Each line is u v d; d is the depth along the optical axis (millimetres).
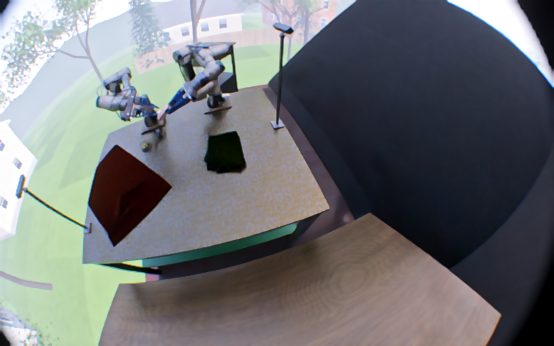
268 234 1190
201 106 1083
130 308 539
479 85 577
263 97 1123
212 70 636
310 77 2129
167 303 605
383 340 298
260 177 765
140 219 638
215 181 755
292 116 2267
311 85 2096
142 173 777
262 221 654
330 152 1764
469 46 548
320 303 537
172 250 578
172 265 1235
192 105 1097
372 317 402
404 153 1205
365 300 481
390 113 1333
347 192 1553
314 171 1771
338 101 1778
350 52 1713
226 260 1289
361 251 724
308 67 2184
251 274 758
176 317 534
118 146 892
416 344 214
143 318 499
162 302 608
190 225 640
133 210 659
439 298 312
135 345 348
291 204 692
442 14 682
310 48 2215
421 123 1098
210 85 908
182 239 606
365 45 1559
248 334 461
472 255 538
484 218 546
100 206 658
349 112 1664
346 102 1703
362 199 1432
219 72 658
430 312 288
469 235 631
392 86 1322
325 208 679
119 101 543
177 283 733
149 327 459
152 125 967
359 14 1612
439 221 877
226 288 693
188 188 735
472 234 610
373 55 1482
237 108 1053
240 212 675
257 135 911
